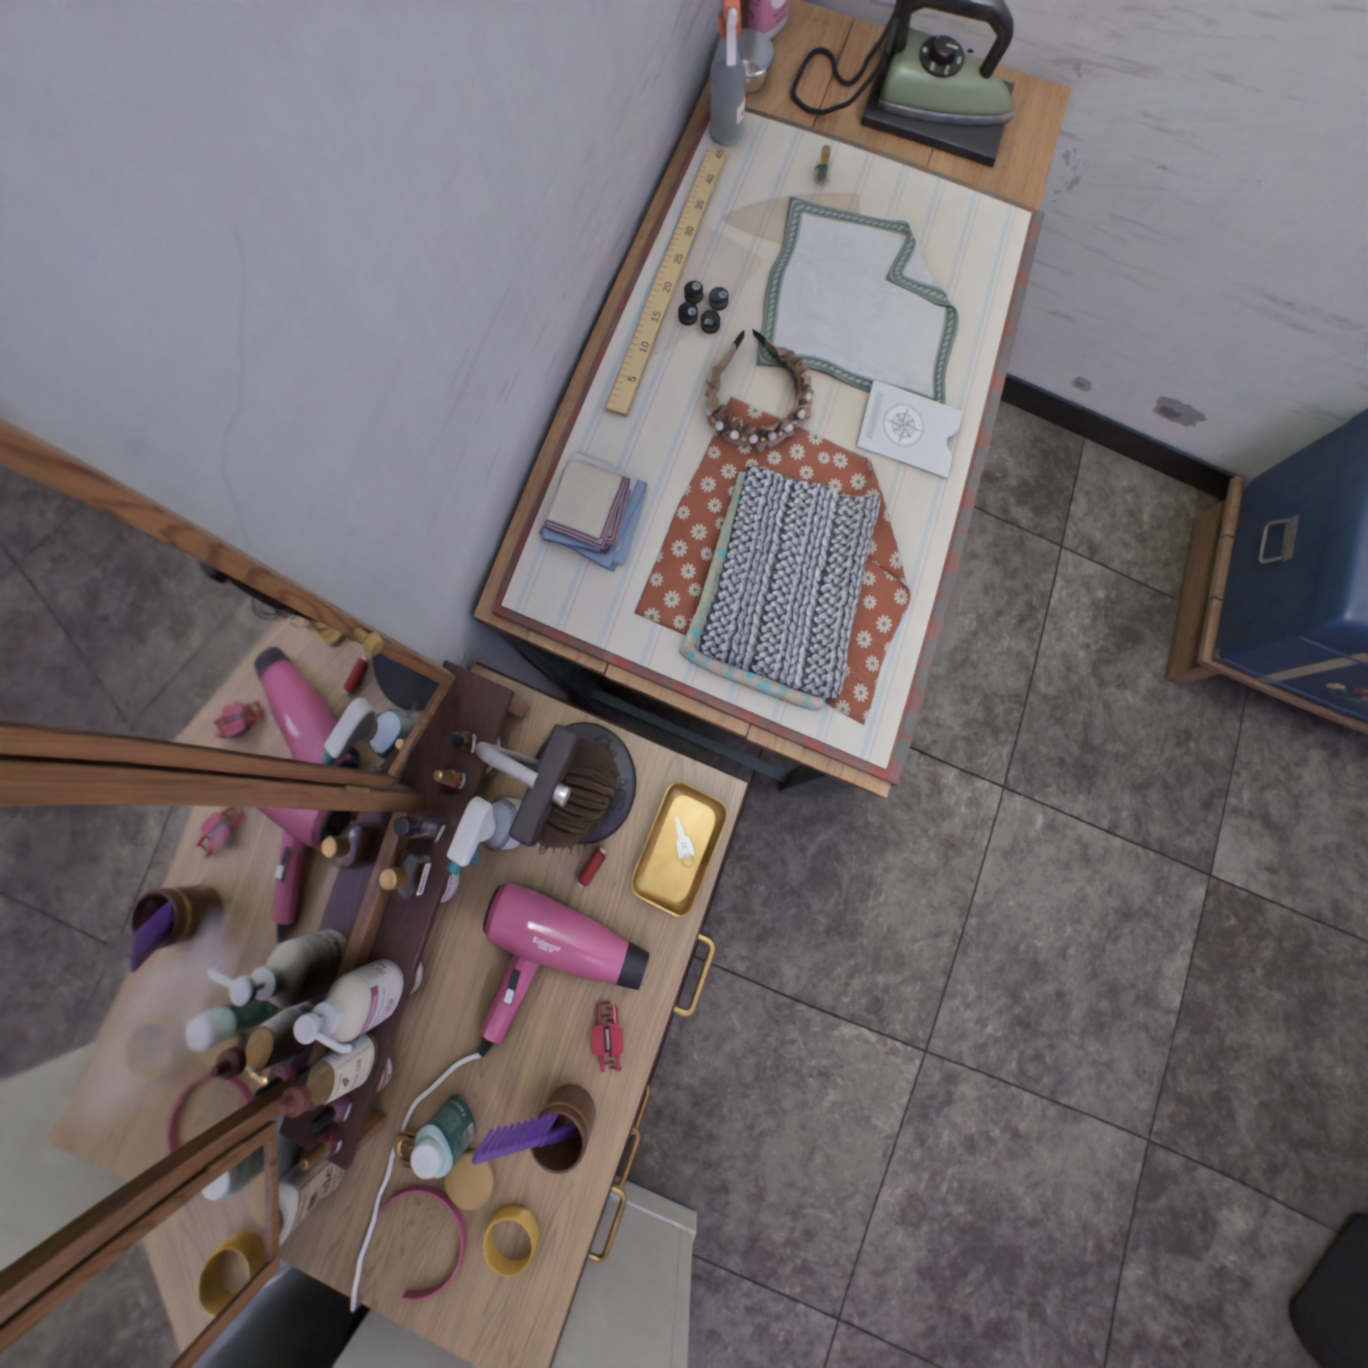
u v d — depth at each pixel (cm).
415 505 70.7
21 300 30.5
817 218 98.8
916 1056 154.8
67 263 31.6
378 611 70.3
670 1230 138.3
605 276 98.6
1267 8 91.0
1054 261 135.6
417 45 47.7
